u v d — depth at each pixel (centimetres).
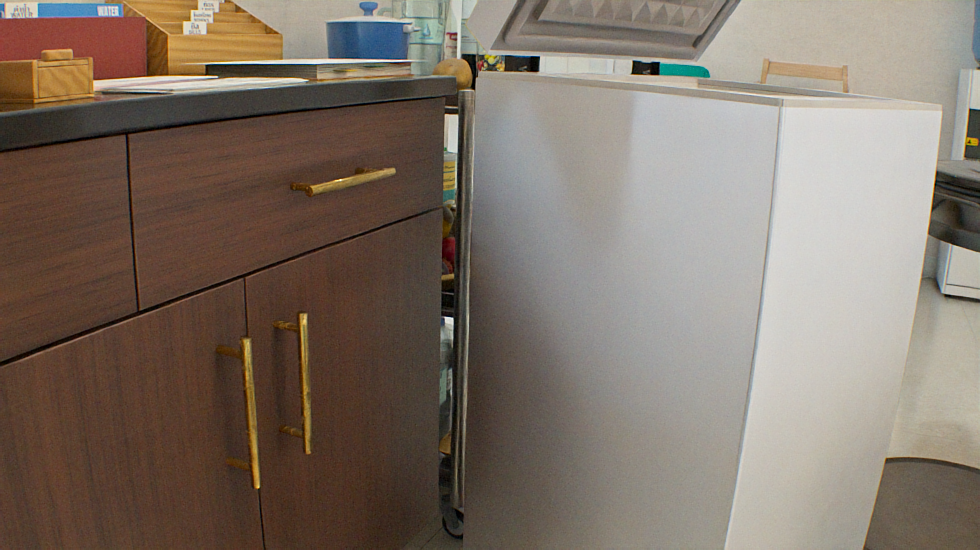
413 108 110.7
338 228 98.6
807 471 94.4
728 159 78.4
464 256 134.7
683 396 86.9
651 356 89.8
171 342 75.3
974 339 264.9
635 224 89.0
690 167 82.1
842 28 341.5
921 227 102.5
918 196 99.5
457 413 141.9
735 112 76.9
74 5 93.6
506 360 109.5
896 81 336.2
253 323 86.3
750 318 78.9
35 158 58.4
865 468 108.4
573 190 95.5
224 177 79.0
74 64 65.0
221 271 80.6
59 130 58.9
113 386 69.0
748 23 359.7
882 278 96.5
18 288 58.6
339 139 96.1
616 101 88.4
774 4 352.4
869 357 99.2
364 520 113.5
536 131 98.9
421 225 117.4
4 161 55.8
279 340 90.8
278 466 93.4
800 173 77.0
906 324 106.1
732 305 80.4
